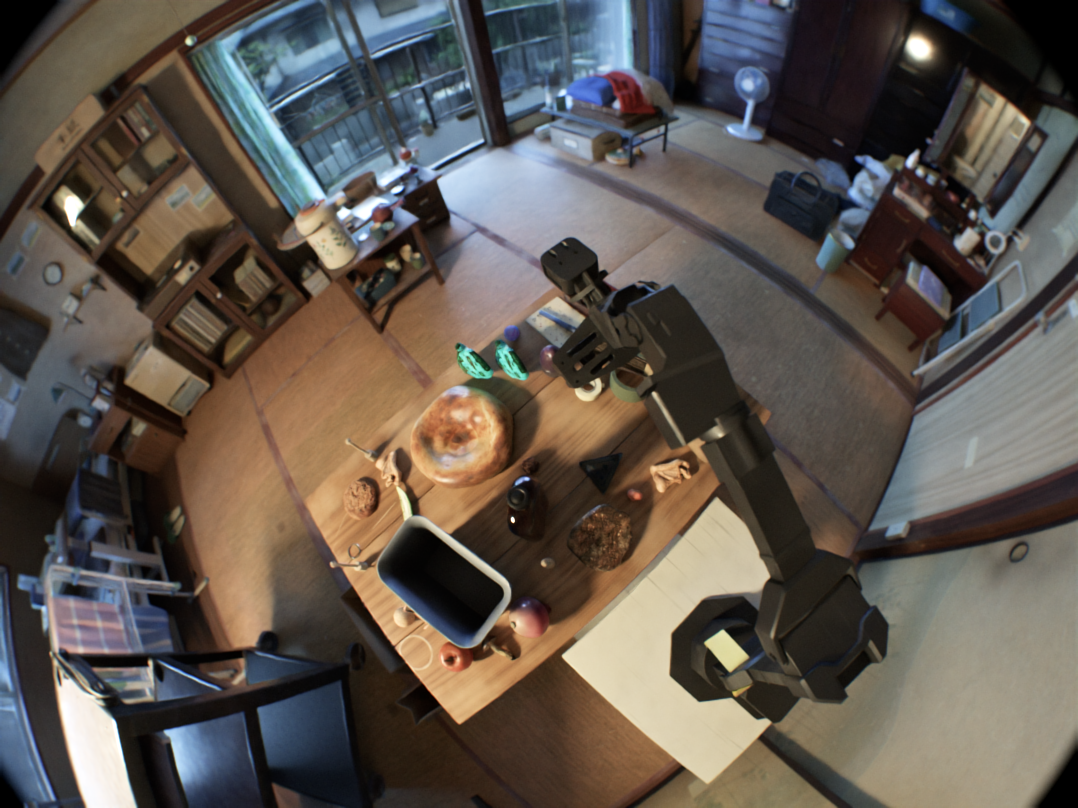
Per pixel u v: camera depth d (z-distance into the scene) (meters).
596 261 0.327
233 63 0.882
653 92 1.757
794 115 1.960
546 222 2.001
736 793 0.582
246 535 1.475
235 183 1.402
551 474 0.694
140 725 0.277
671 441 0.258
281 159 1.555
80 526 1.234
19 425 0.819
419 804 0.918
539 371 0.785
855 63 1.139
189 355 1.849
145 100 0.574
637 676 0.546
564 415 0.738
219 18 0.593
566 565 0.625
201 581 1.400
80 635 0.515
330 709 0.957
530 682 1.114
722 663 0.434
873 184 1.610
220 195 1.237
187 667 0.639
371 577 0.657
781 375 1.432
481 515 0.681
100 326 1.175
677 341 0.247
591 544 0.589
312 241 1.261
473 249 1.981
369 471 0.747
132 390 1.455
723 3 1.519
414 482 0.724
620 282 1.739
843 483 1.202
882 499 1.133
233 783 0.468
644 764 0.921
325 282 2.044
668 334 0.252
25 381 0.774
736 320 1.572
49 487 1.124
